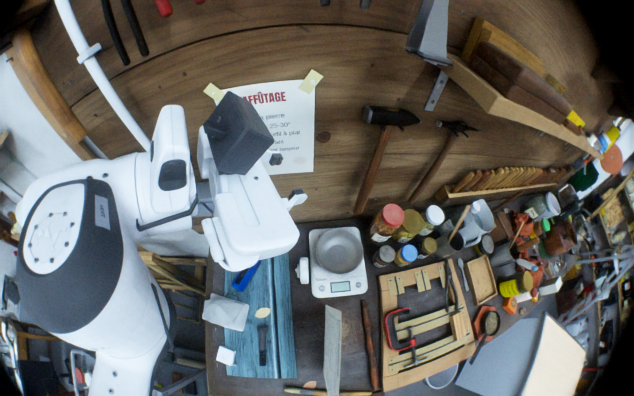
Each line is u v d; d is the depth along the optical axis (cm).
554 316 76.2
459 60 16.0
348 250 55.0
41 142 17.5
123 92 18.0
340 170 41.6
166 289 124.3
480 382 53.6
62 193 6.0
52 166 25.0
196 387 60.2
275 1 13.3
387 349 40.6
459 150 36.6
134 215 11.8
